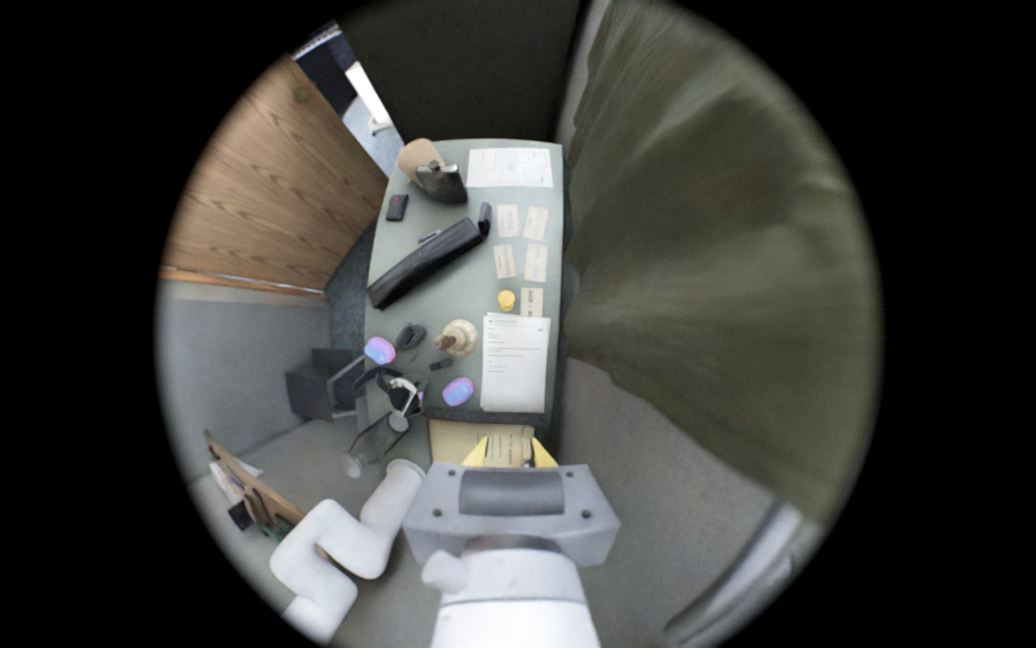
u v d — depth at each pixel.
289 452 0.576
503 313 0.465
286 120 0.227
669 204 0.069
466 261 0.455
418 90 0.393
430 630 0.158
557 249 0.464
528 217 0.456
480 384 0.470
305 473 0.514
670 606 0.055
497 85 0.418
